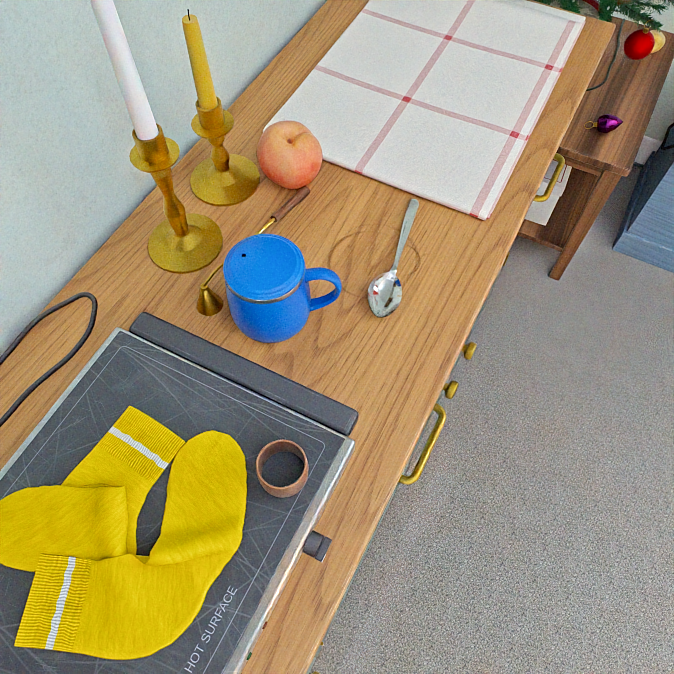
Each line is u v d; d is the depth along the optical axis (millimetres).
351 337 649
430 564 1306
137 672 454
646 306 1649
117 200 736
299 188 759
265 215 736
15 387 617
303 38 914
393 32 907
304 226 727
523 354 1570
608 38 920
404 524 1349
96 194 697
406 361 635
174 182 762
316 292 679
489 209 727
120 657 458
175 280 686
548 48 885
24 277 649
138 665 457
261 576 489
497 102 825
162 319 626
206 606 478
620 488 1393
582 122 1363
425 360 636
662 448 1443
